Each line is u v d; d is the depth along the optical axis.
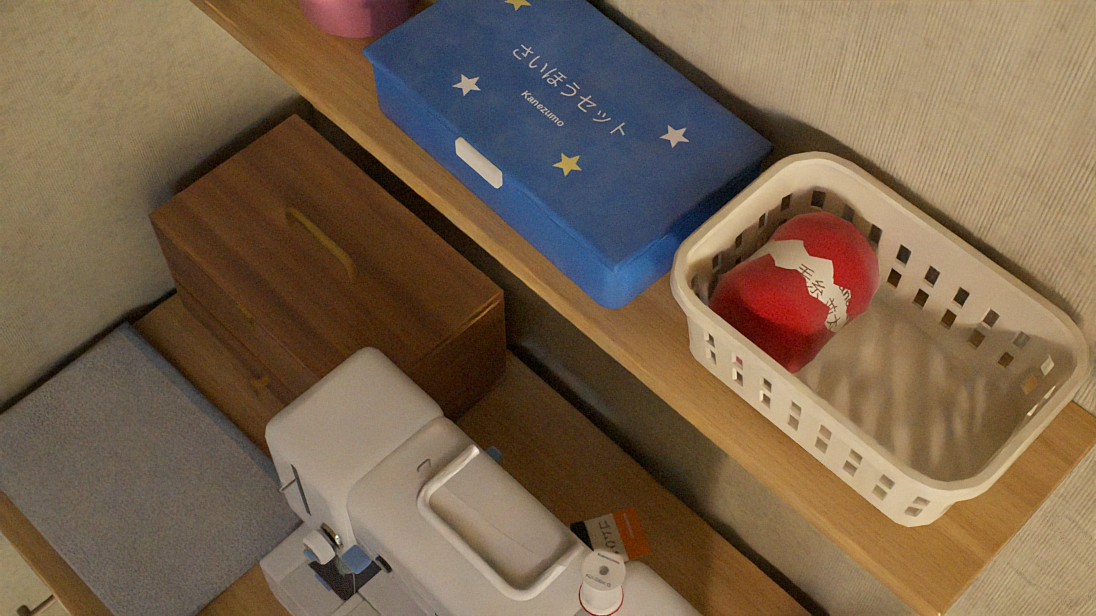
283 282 1.293
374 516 1.027
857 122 0.850
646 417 1.348
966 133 0.786
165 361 1.421
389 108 0.955
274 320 1.270
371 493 1.035
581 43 0.934
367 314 1.275
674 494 1.414
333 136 1.497
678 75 0.920
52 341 1.413
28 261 1.315
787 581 1.342
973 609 1.112
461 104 0.904
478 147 0.886
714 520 1.381
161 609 1.278
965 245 0.823
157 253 1.449
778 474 0.829
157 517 1.328
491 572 0.992
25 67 1.168
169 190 1.401
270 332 1.266
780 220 0.887
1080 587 0.982
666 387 0.861
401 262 1.307
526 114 0.900
